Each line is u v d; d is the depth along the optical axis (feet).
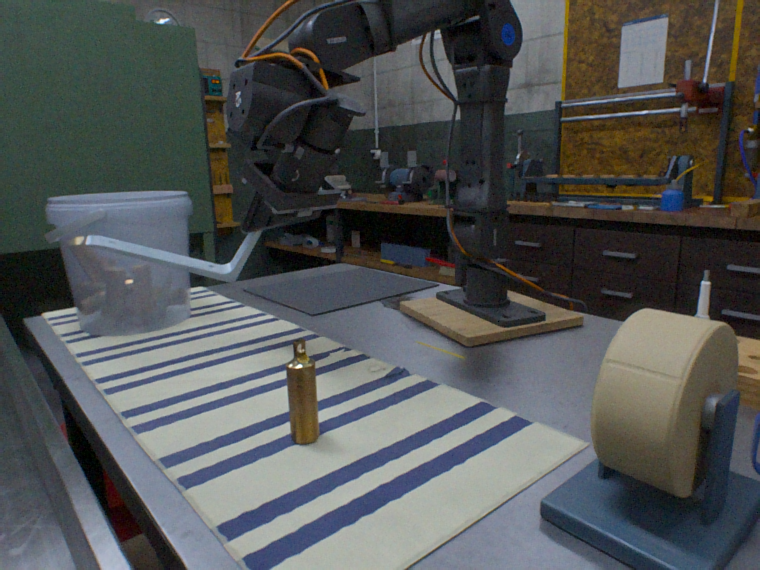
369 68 12.992
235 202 13.675
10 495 1.219
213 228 5.632
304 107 1.705
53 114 4.533
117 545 0.770
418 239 12.668
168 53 5.066
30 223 4.546
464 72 2.283
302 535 1.108
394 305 2.889
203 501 1.231
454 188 9.830
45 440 1.077
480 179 2.348
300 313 2.786
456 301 2.632
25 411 1.323
